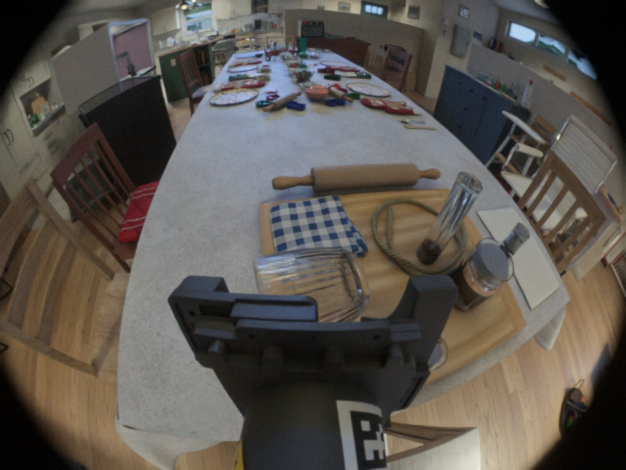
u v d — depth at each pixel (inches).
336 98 34.21
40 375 23.41
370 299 13.52
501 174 42.72
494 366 33.99
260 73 46.98
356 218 17.53
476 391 31.35
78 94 58.29
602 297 36.82
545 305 12.78
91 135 25.27
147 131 54.86
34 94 44.53
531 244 17.02
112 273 26.81
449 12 82.94
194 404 9.73
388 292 13.80
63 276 17.43
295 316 2.99
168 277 14.71
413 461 8.88
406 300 3.68
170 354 11.42
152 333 12.08
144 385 9.86
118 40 72.58
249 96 36.45
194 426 8.87
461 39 96.10
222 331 3.02
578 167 27.70
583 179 26.62
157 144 60.22
